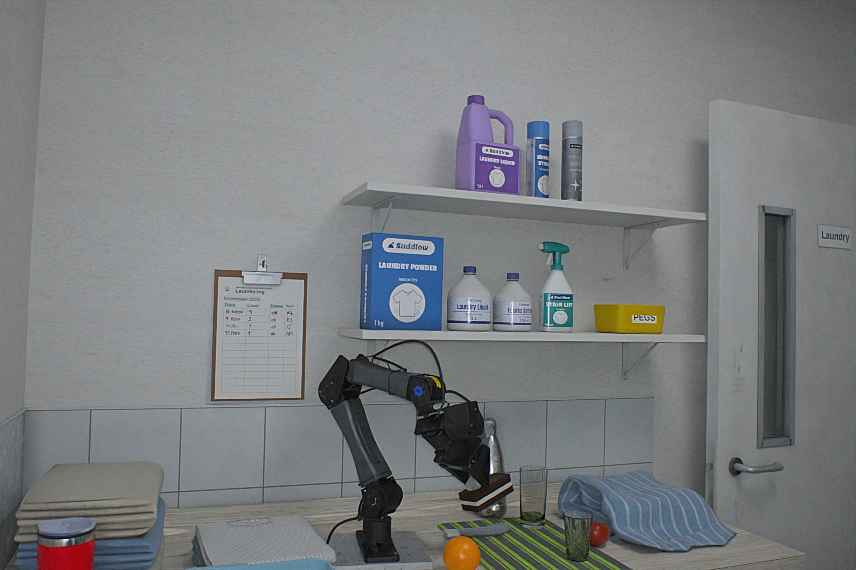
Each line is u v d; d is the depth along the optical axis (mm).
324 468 1740
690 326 2160
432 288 1698
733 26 2263
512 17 1972
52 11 1555
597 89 2065
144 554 1183
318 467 1735
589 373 2025
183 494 1621
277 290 1708
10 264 1340
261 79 1718
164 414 1612
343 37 1795
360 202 1737
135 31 1617
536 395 1961
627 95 2103
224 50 1688
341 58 1791
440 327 1704
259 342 1686
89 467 1407
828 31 2422
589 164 2047
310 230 1750
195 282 1649
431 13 1884
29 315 1522
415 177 1853
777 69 2327
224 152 1681
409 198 1658
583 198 2036
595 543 1579
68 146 1560
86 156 1572
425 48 1875
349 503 1751
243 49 1704
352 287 1783
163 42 1638
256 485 1681
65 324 1547
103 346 1573
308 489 1725
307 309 1741
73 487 1234
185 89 1653
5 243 1293
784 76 2337
